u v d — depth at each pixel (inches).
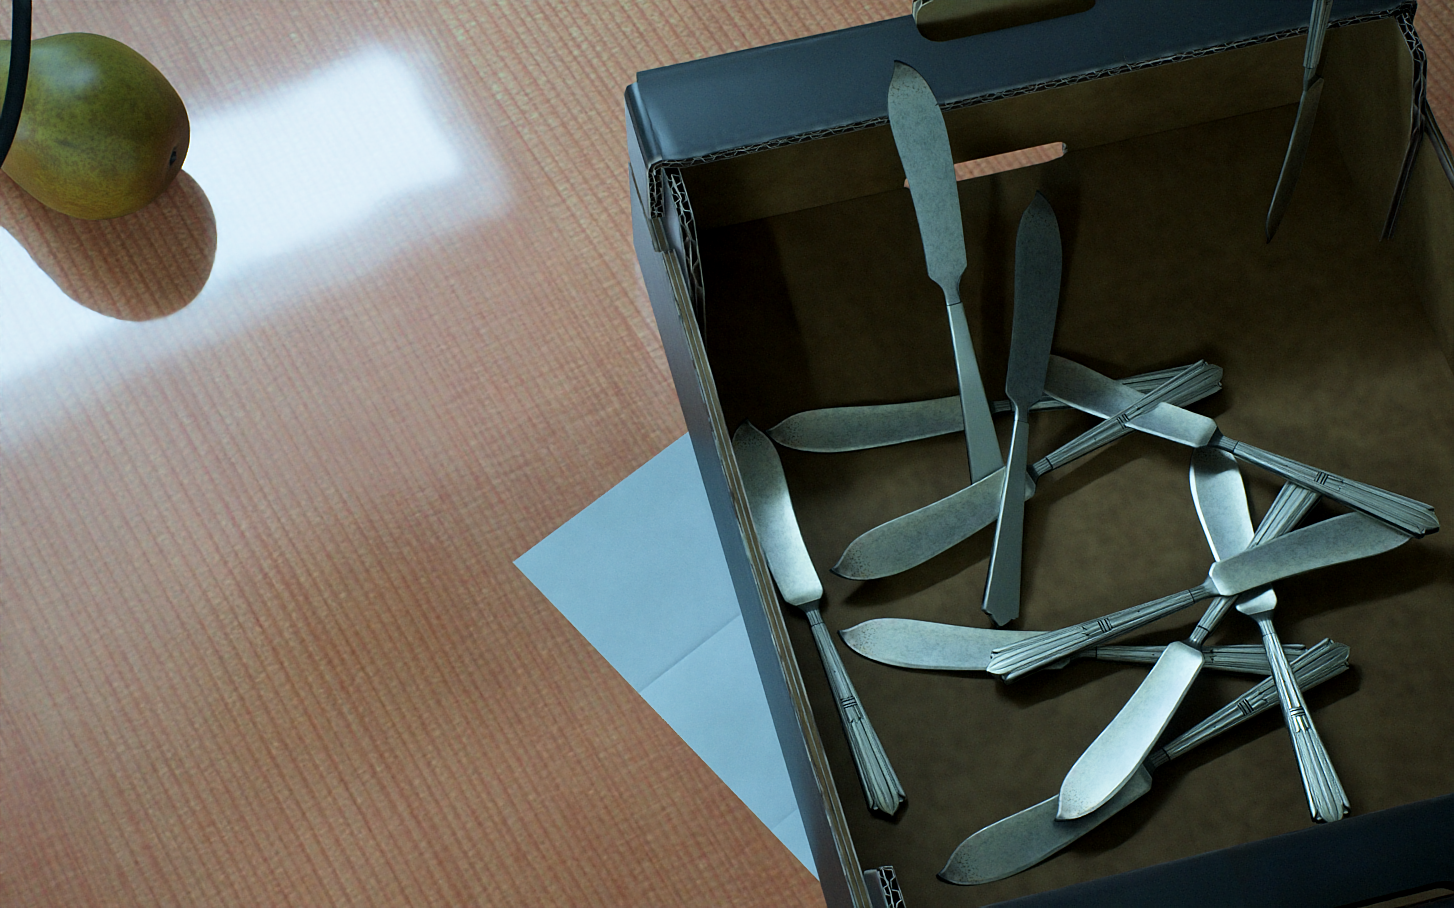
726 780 46.63
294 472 49.36
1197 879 40.89
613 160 52.18
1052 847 45.66
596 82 52.97
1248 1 47.85
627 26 53.54
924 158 47.14
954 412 49.19
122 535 48.86
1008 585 47.52
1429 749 46.41
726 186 50.23
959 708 46.88
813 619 47.49
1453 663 47.09
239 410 49.94
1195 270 50.61
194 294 51.03
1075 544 48.20
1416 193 49.32
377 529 48.83
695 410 47.63
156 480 49.33
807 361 49.90
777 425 49.28
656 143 46.79
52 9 53.94
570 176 52.03
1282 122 52.00
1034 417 49.32
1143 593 47.76
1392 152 49.26
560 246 51.36
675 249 47.59
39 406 50.04
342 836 46.32
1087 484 48.71
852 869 42.59
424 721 47.21
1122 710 46.31
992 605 47.34
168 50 53.46
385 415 49.84
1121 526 48.34
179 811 46.56
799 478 48.85
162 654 47.84
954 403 49.27
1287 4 47.80
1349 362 49.71
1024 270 49.06
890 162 50.78
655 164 46.75
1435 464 48.77
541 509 48.96
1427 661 47.12
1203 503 48.33
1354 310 50.18
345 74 53.15
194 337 50.62
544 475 49.25
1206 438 48.46
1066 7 48.35
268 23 53.70
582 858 46.08
